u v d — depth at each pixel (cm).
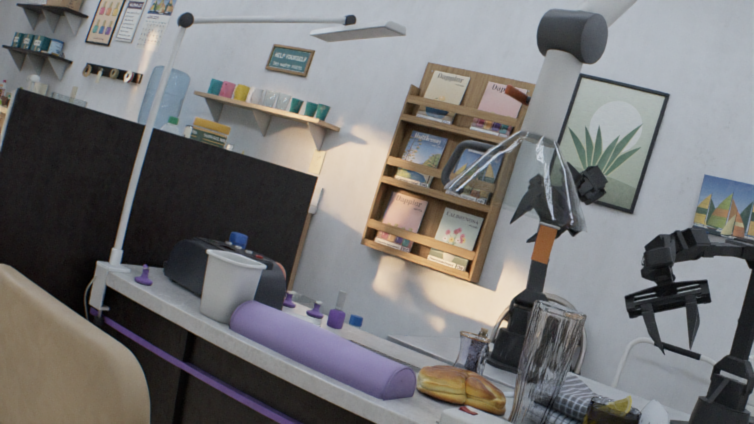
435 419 110.9
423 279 362.9
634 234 341.9
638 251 341.3
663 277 140.1
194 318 116.6
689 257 153.4
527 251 352.1
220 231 165.4
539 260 95.3
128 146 129.3
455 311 358.6
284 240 191.0
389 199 367.5
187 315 117.0
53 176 112.0
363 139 374.2
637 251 341.3
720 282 333.2
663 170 340.4
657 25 343.8
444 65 364.5
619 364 321.8
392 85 372.1
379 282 368.2
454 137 361.2
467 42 364.0
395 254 356.4
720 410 171.3
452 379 122.8
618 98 345.5
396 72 372.0
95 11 438.7
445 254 355.9
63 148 112.5
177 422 121.6
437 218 361.2
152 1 421.8
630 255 341.9
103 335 66.7
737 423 171.7
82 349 64.4
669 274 140.2
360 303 370.2
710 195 332.9
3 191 100.8
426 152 362.4
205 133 165.4
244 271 120.0
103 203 126.8
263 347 115.1
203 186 155.3
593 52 86.7
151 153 136.3
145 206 139.0
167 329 121.1
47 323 66.6
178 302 121.8
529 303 192.0
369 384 111.2
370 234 365.1
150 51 418.4
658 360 337.4
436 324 360.5
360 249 371.5
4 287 69.9
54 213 114.6
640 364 339.0
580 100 349.3
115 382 63.1
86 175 120.3
